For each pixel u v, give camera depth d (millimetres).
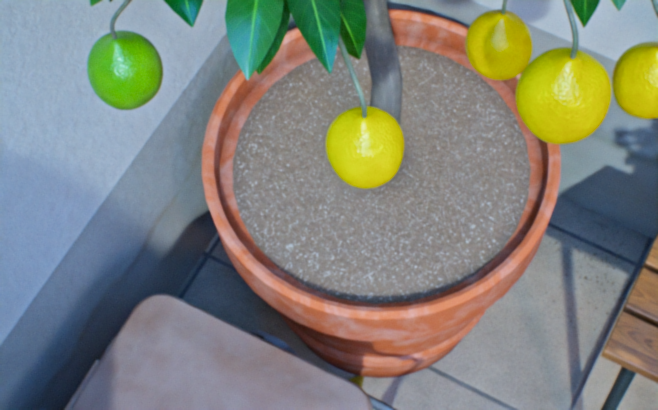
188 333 1473
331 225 1569
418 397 1865
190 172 1803
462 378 1877
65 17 1293
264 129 1646
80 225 1542
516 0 1660
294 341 1919
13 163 1324
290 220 1575
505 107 1650
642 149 1792
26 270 1459
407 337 1531
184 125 1709
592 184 1946
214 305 1955
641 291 1460
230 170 1618
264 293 1544
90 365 1767
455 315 1506
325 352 1777
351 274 1534
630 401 1847
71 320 1640
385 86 1386
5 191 1334
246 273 1538
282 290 1488
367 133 816
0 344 1478
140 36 862
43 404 1672
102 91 858
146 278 1823
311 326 1547
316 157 1620
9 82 1247
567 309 1927
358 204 1582
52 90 1334
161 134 1650
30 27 1238
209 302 1958
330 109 1657
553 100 680
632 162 1834
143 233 1740
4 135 1282
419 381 1878
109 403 1432
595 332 1906
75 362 1712
